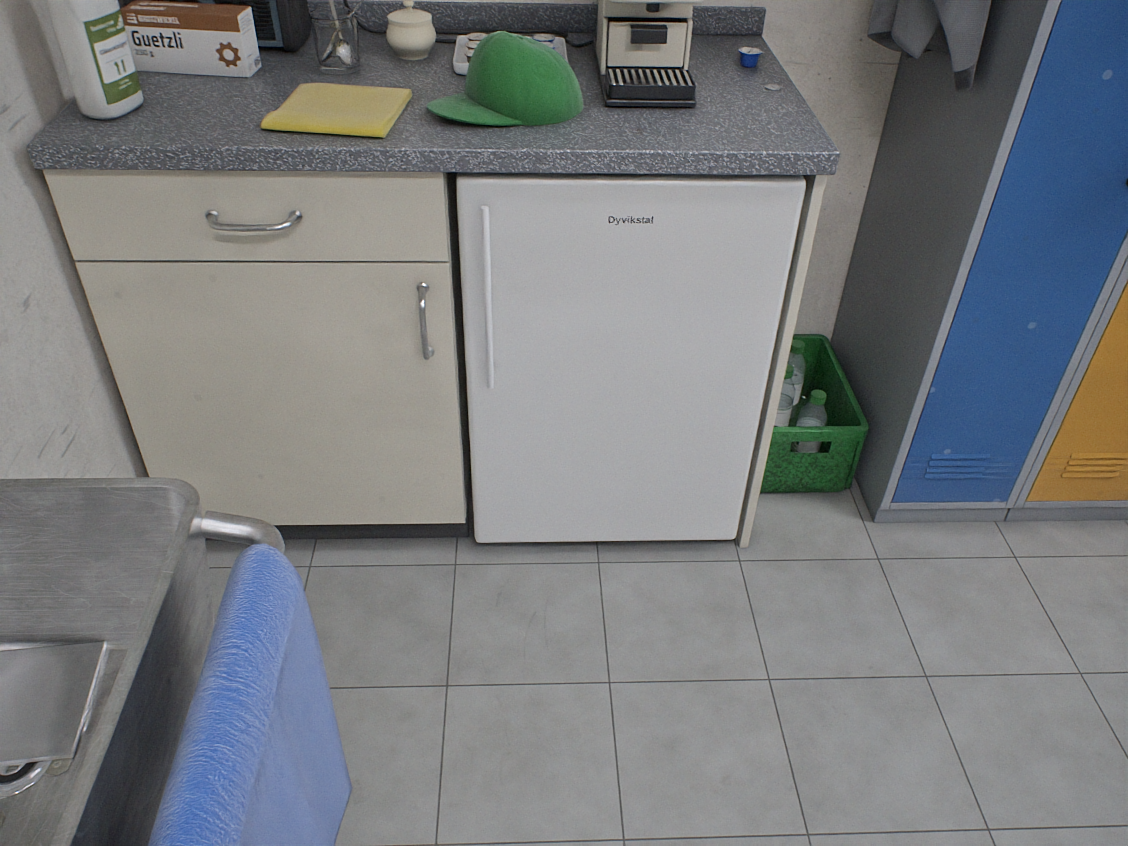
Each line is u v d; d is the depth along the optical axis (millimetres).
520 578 1916
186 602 790
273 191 1425
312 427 1719
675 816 1525
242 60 1567
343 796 1021
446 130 1427
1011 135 1501
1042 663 1784
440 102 1458
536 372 1660
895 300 1937
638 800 1545
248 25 1564
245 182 1414
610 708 1681
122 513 841
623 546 1994
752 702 1699
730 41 1817
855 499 2129
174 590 753
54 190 1409
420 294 1526
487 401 1697
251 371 1634
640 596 1887
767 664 1765
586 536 1930
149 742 717
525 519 1891
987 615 1873
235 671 706
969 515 2068
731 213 1480
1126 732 1671
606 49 1576
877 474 2041
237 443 1736
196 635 829
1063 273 1670
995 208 1583
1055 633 1842
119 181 1405
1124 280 1685
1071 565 1986
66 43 1349
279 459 1764
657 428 1754
